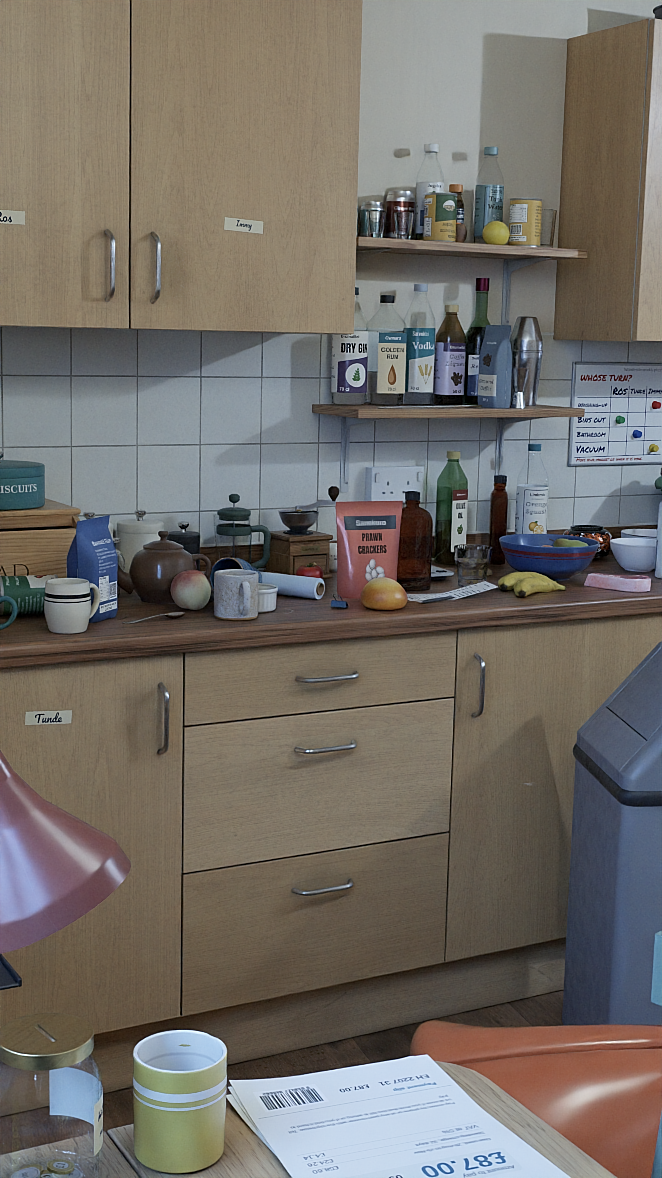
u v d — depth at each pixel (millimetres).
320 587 3172
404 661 3057
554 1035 1811
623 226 3574
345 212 3150
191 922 2919
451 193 3445
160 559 3041
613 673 3321
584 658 3276
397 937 3156
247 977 2998
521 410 3558
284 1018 3114
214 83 2972
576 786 3166
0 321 2845
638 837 2865
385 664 3037
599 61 3616
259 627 2869
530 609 3162
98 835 1147
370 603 3048
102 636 2735
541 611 3176
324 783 3013
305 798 2997
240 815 2933
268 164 3052
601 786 2992
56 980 2803
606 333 3651
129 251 2951
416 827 3135
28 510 2997
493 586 3241
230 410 3444
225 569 3166
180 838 2879
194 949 2931
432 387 3587
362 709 3028
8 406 3201
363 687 3021
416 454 3697
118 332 3290
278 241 3089
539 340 3675
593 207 3666
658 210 3532
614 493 4005
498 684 3178
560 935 3367
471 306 3707
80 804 2771
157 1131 1309
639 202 3527
